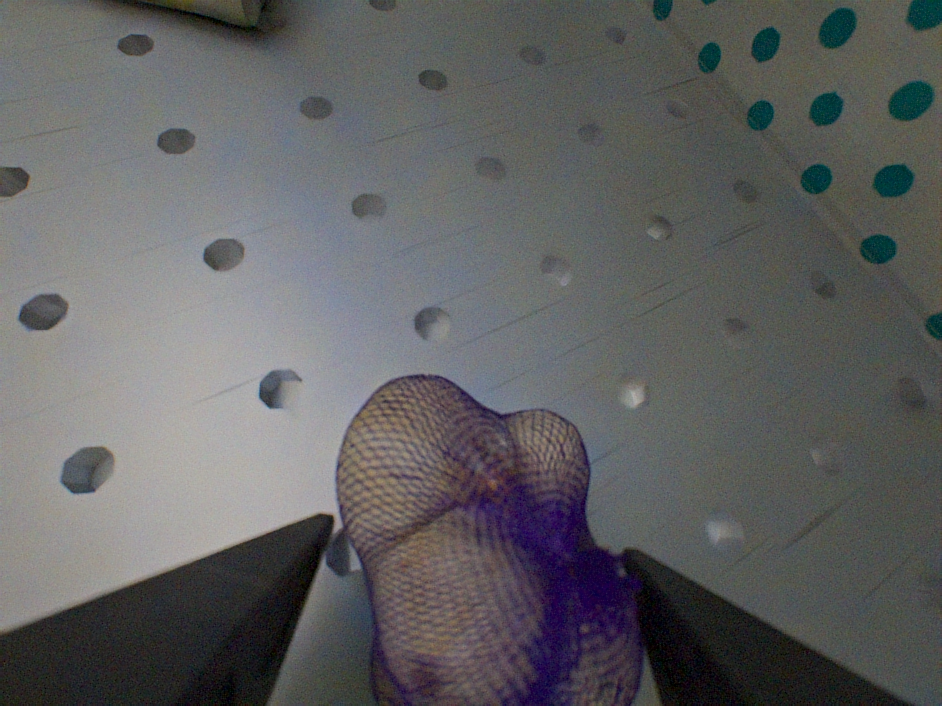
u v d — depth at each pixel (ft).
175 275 0.459
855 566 0.462
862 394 0.542
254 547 0.259
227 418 0.417
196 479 0.395
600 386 0.490
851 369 0.553
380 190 0.537
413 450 0.302
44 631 0.169
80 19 0.558
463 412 0.342
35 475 0.377
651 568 0.302
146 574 0.365
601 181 0.599
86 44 0.546
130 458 0.393
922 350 0.582
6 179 0.482
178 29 0.578
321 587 0.381
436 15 0.667
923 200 0.534
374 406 0.324
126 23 0.568
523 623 0.249
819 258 0.612
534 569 0.269
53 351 0.414
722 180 0.637
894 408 0.542
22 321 0.425
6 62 0.519
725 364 0.526
